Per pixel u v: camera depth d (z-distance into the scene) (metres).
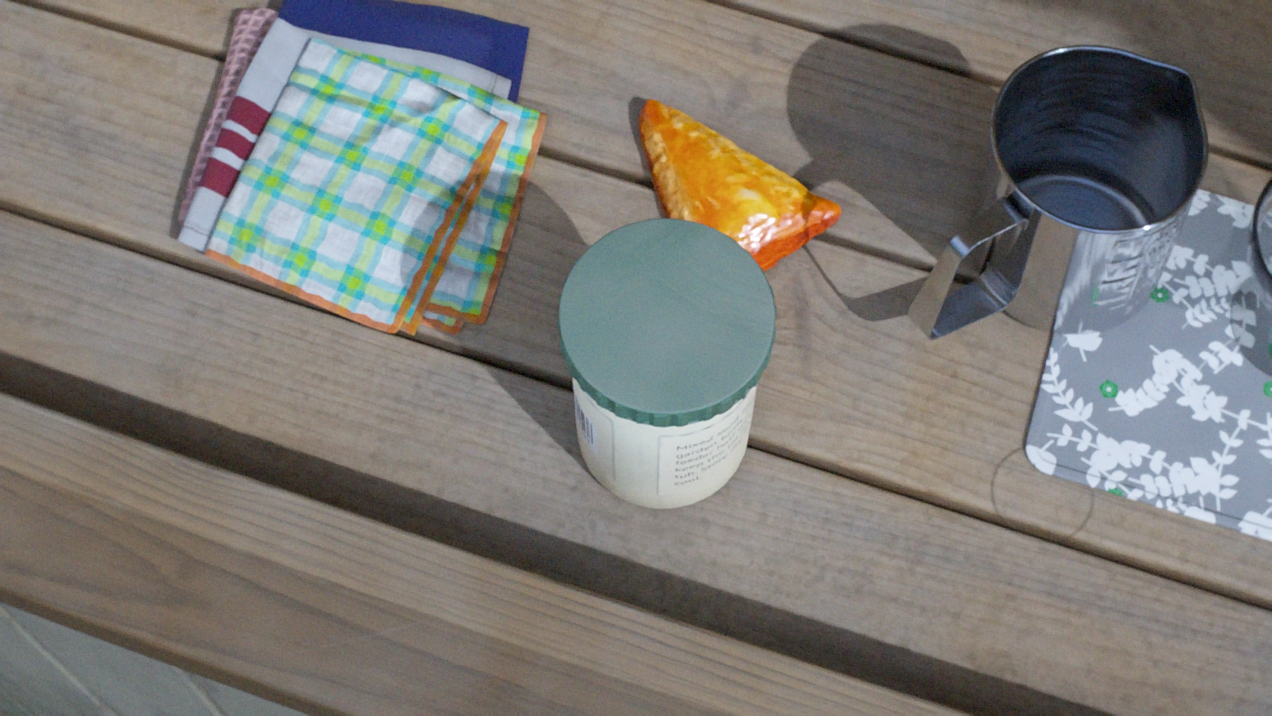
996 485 0.998
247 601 0.856
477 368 1.023
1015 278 0.994
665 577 0.977
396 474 0.998
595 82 1.095
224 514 0.872
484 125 1.067
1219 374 1.022
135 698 1.264
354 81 1.066
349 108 1.059
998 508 0.993
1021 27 1.113
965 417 1.013
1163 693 0.954
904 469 1.001
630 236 0.893
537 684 0.842
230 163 1.042
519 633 0.851
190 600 0.855
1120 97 0.993
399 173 1.042
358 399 1.015
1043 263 0.962
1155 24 1.115
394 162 1.045
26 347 1.026
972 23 1.113
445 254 1.039
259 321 1.033
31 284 1.041
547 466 1.001
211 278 1.044
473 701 0.838
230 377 1.019
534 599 0.857
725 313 0.877
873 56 1.104
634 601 0.972
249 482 0.878
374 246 1.033
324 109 1.058
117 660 1.146
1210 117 1.090
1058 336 1.030
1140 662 0.960
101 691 1.292
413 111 1.058
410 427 1.009
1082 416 1.011
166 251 1.051
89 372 1.020
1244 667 0.959
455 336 1.030
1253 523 0.987
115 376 1.019
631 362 0.867
